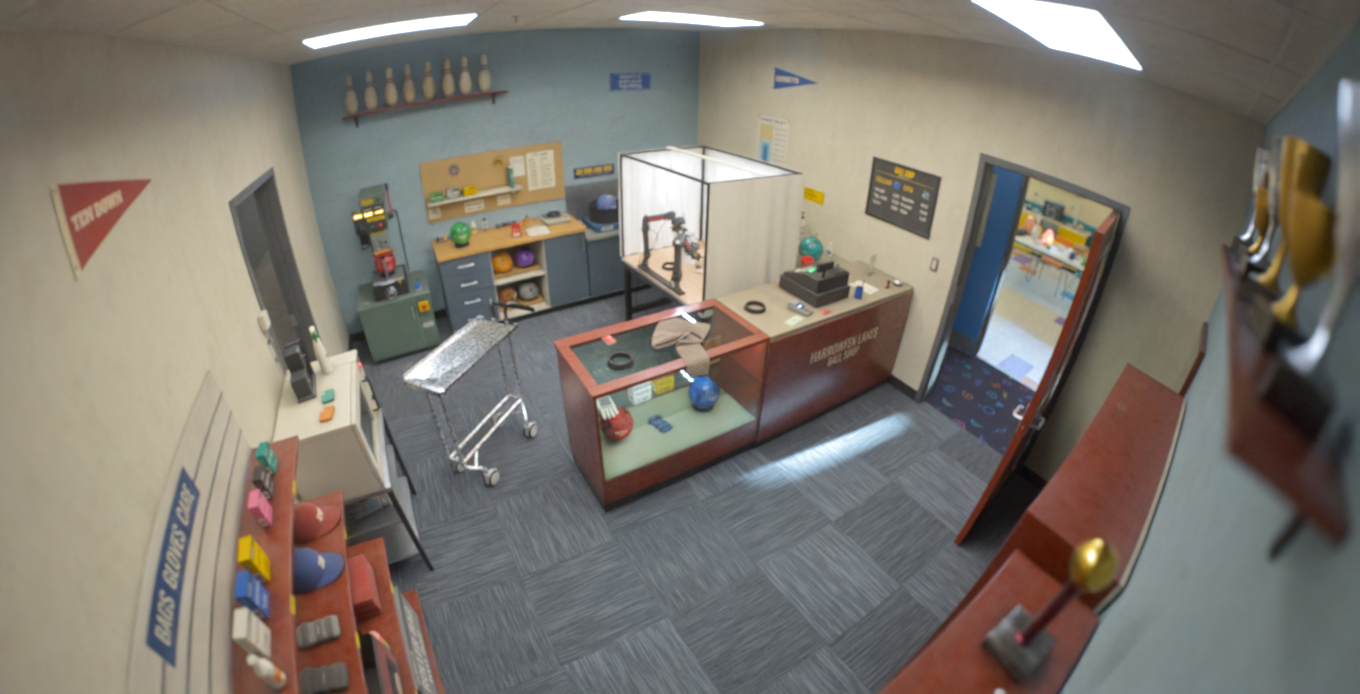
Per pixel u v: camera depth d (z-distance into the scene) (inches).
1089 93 79.67
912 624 87.92
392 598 67.66
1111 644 23.18
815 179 169.18
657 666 83.18
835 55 142.70
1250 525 12.50
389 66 142.44
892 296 139.76
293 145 124.99
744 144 197.02
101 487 21.87
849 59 138.61
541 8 106.86
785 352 122.09
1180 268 71.71
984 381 164.55
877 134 139.94
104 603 17.02
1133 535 34.16
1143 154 72.91
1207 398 38.58
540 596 95.65
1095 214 253.49
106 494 22.32
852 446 137.37
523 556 104.33
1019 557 37.70
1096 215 253.01
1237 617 9.10
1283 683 3.88
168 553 28.23
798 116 166.41
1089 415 100.39
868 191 149.74
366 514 88.09
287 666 32.59
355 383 84.16
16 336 13.74
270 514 47.88
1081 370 100.84
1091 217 256.83
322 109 136.11
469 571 99.33
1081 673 24.66
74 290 22.20
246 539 39.69
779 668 82.30
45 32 11.94
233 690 28.15
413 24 101.81
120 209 30.63
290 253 109.89
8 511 9.76
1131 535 34.23
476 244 175.83
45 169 16.74
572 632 88.82
